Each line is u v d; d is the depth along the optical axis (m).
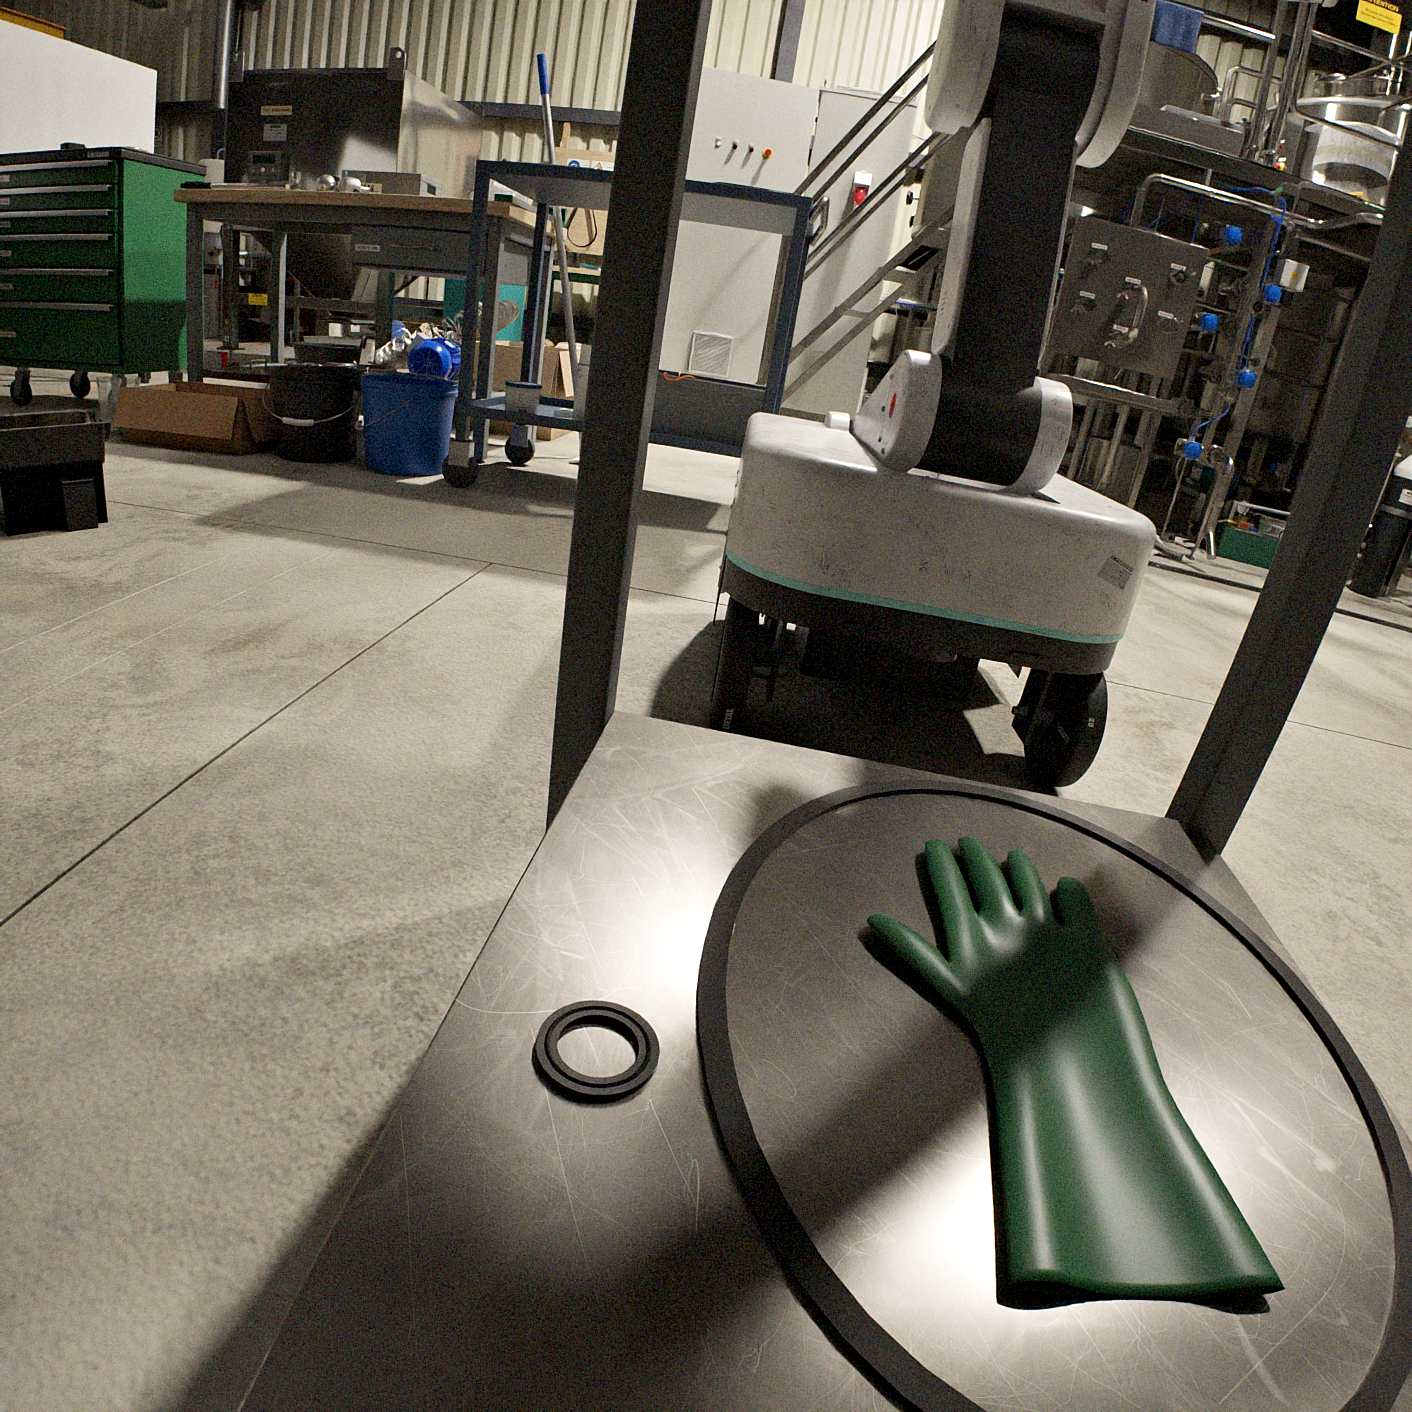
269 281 6.517
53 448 1.390
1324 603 0.505
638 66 0.435
